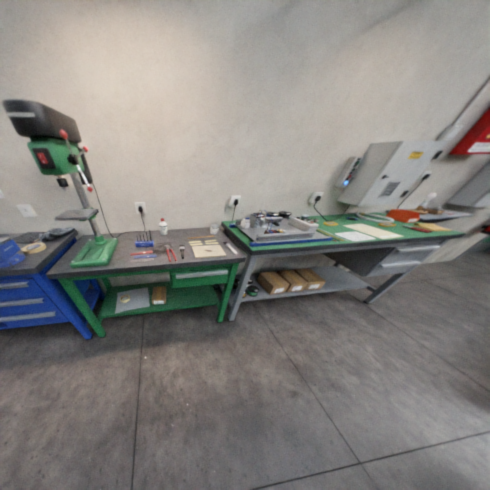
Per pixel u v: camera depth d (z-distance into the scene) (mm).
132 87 876
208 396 1078
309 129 1109
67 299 1213
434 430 931
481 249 2574
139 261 987
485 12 874
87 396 1086
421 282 2010
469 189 1547
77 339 1432
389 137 1209
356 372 1185
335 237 1122
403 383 1124
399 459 844
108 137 994
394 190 1276
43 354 1325
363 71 958
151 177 1166
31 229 1288
